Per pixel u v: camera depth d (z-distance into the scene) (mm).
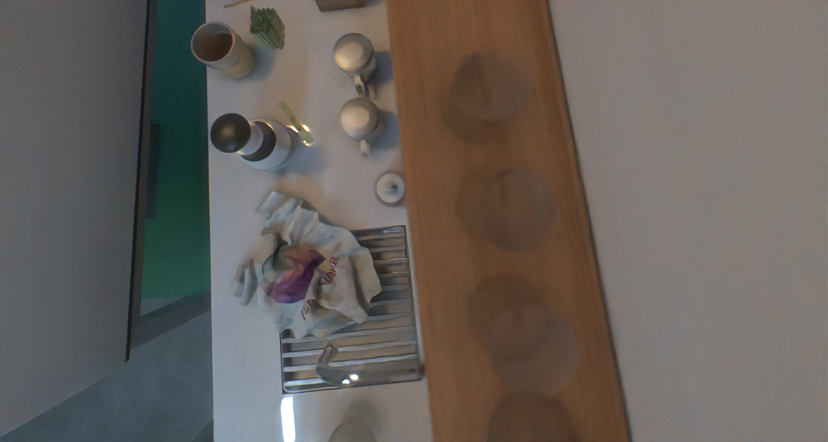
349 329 849
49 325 716
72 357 757
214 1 964
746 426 251
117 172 902
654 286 336
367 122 793
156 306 1718
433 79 481
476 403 416
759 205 222
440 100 476
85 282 797
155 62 1672
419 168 463
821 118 183
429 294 437
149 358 1681
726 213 247
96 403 1657
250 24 950
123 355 882
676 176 291
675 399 325
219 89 923
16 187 674
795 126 196
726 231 248
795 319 208
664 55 288
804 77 188
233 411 799
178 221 1549
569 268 437
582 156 452
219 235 863
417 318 818
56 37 770
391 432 782
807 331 202
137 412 1645
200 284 1503
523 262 440
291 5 955
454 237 447
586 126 432
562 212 448
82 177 807
